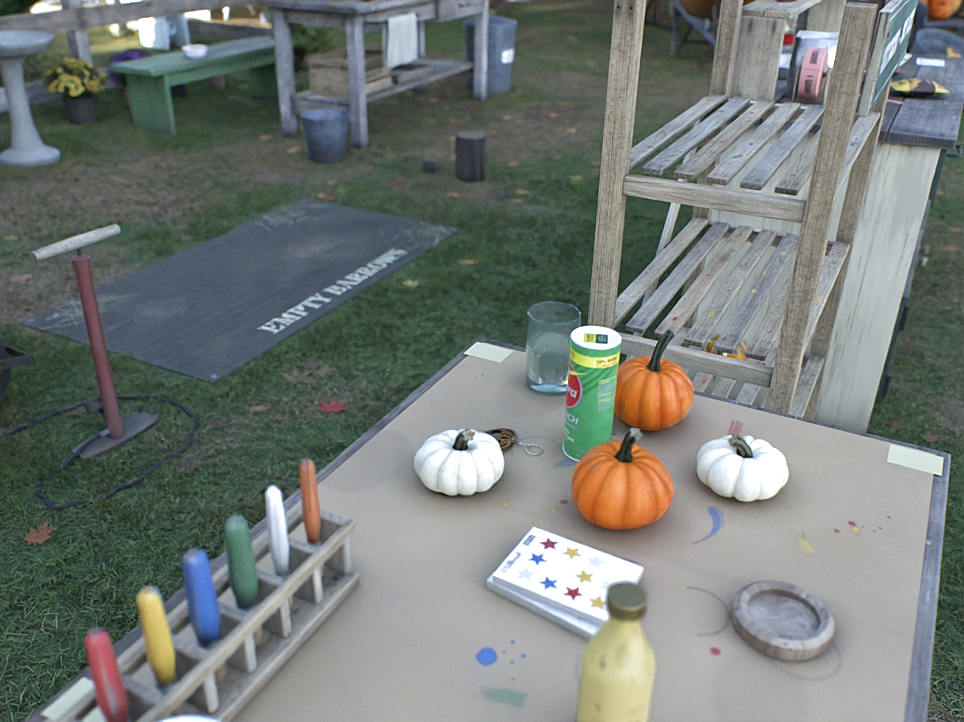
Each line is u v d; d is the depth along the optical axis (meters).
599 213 1.564
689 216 4.430
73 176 4.862
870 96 1.338
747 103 2.036
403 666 0.912
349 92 5.506
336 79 5.507
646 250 4.032
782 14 2.362
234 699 0.852
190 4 7.085
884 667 0.922
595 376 1.174
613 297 1.640
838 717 0.865
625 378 1.284
